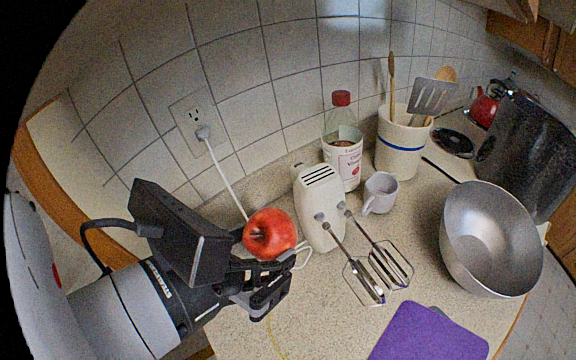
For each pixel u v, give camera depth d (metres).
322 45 0.297
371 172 0.536
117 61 0.096
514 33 0.376
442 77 0.317
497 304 0.315
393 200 0.419
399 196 0.485
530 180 0.320
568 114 0.756
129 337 0.065
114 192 0.210
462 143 0.586
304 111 0.391
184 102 0.223
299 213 0.324
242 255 0.414
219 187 0.380
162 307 0.095
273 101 0.332
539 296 1.030
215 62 0.214
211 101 0.256
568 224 0.910
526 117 0.264
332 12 0.247
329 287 0.370
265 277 0.207
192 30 0.150
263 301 0.152
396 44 0.379
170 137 0.245
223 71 0.234
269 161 0.425
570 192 0.256
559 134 0.327
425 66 0.496
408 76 0.491
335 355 0.299
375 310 0.341
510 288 0.283
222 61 0.220
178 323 0.104
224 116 0.291
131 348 0.064
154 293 0.094
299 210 0.314
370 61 0.385
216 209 0.393
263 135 0.371
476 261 0.372
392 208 0.466
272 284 0.174
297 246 0.398
